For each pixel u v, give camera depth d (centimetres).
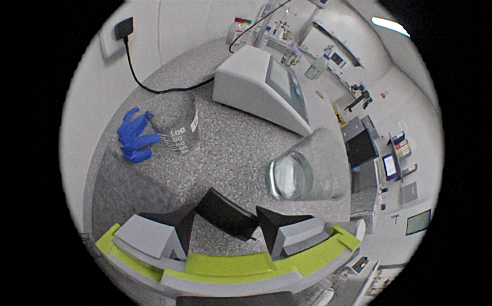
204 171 13.2
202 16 18.9
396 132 83.9
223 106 18.3
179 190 11.1
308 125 19.0
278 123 19.0
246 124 18.3
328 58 34.8
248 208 13.1
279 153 18.2
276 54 45.0
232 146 15.9
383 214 72.7
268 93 14.1
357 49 95.6
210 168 13.6
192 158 13.3
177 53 24.0
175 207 10.1
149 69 16.9
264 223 8.9
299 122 17.6
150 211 8.2
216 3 16.8
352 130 162.5
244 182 14.4
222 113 17.7
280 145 18.9
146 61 14.0
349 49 108.3
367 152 87.2
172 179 11.3
